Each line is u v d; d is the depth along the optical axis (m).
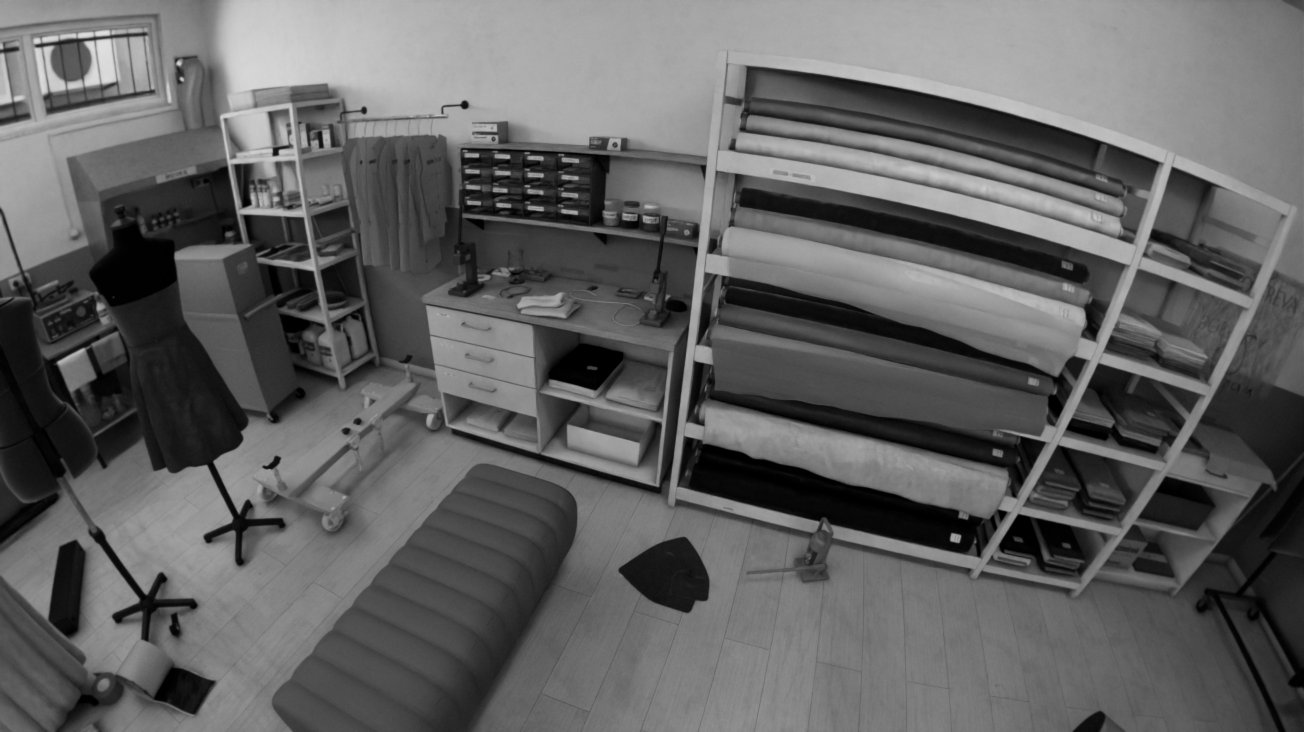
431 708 1.201
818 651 1.869
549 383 2.542
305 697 1.131
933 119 1.802
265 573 1.945
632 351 2.804
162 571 1.829
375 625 1.363
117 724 1.210
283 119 2.813
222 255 2.358
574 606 2.016
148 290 1.405
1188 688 1.494
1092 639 1.809
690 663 1.820
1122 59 1.376
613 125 2.261
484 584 1.547
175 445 1.598
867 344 1.918
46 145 1.903
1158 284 1.712
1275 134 1.185
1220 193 1.417
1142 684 1.566
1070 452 2.055
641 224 2.443
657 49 2.025
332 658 1.252
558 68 2.195
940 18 1.594
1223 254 1.451
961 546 2.134
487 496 1.890
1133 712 1.466
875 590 2.131
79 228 2.274
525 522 1.792
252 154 2.552
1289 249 1.344
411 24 2.269
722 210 2.304
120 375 2.789
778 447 2.175
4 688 0.878
